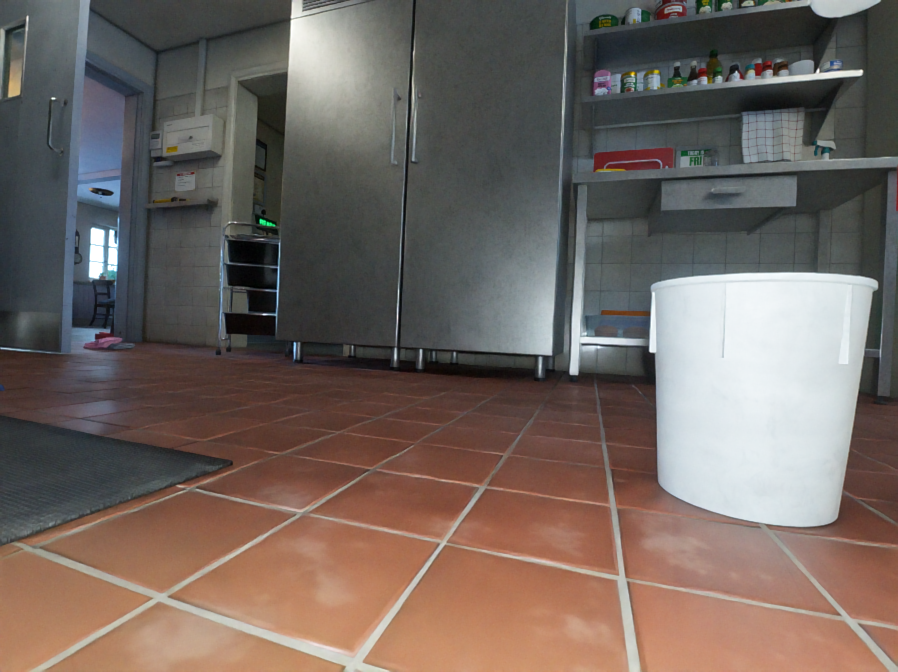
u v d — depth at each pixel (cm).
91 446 60.0
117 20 305.5
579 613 29.7
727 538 41.8
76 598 28.3
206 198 325.3
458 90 184.5
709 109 210.4
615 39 211.8
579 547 39.1
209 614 27.9
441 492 51.4
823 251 198.0
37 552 33.7
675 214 182.7
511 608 29.9
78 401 93.8
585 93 239.1
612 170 193.4
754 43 207.6
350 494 49.5
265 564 33.9
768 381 44.5
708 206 168.3
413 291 190.9
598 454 71.5
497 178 179.1
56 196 200.9
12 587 28.8
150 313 344.1
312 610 28.6
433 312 187.9
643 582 34.1
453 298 185.1
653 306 57.7
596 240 237.4
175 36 322.8
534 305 174.3
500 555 37.5
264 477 53.3
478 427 87.9
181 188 333.3
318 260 206.4
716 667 24.8
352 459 62.8
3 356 179.8
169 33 319.4
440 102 187.1
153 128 343.7
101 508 41.4
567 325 242.2
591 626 28.3
